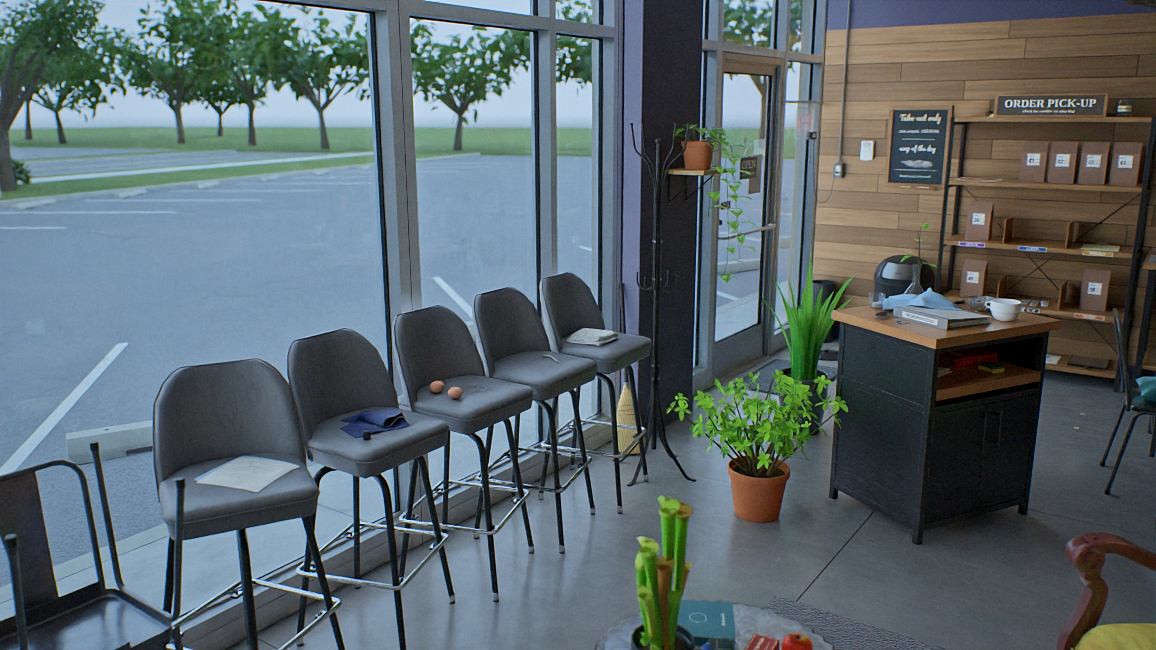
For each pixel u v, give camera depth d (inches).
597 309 173.72
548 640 124.06
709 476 179.83
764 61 240.08
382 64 133.45
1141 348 221.45
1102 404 223.46
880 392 155.01
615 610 131.49
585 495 171.05
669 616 81.51
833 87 274.74
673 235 200.86
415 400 132.21
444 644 123.19
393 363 144.52
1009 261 255.54
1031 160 239.42
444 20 144.27
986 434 153.21
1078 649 98.38
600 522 159.76
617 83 182.93
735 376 247.94
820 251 286.85
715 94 219.29
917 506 150.03
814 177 281.67
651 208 191.33
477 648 122.25
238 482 101.54
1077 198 242.88
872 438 158.12
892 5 260.62
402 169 137.33
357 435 116.36
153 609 97.24
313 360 122.27
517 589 137.36
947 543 151.67
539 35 164.03
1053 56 239.88
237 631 123.27
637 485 175.58
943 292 267.51
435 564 145.04
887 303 164.28
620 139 186.56
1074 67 237.59
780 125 254.39
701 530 156.60
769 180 255.97
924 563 144.97
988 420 152.69
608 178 186.81
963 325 149.11
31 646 91.89
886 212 272.67
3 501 95.12
